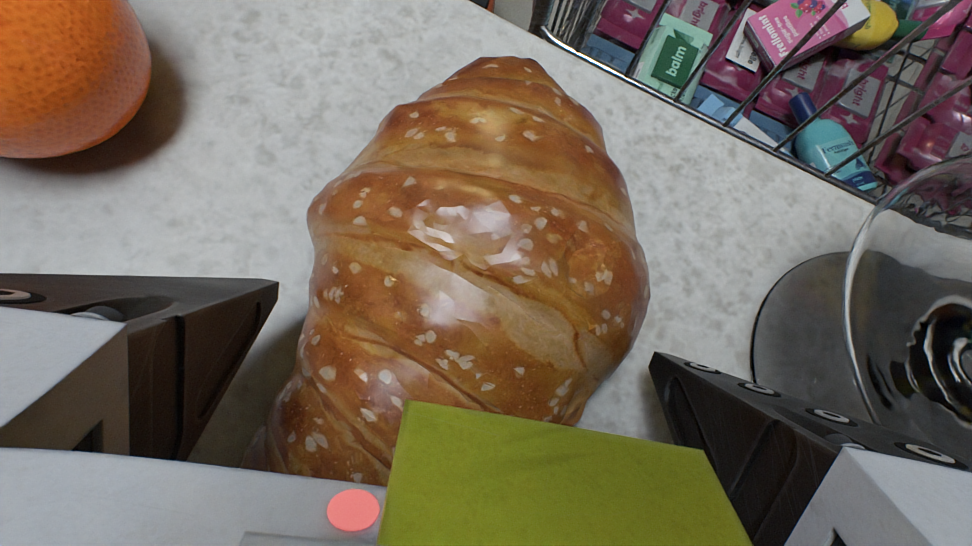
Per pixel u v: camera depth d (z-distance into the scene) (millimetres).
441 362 113
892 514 72
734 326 173
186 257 156
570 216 119
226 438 144
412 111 134
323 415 119
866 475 76
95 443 69
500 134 126
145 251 155
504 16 1133
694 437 121
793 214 187
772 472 95
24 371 58
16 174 157
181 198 161
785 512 90
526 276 111
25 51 127
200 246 158
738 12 292
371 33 186
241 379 149
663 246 178
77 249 153
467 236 113
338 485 53
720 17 542
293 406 124
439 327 112
